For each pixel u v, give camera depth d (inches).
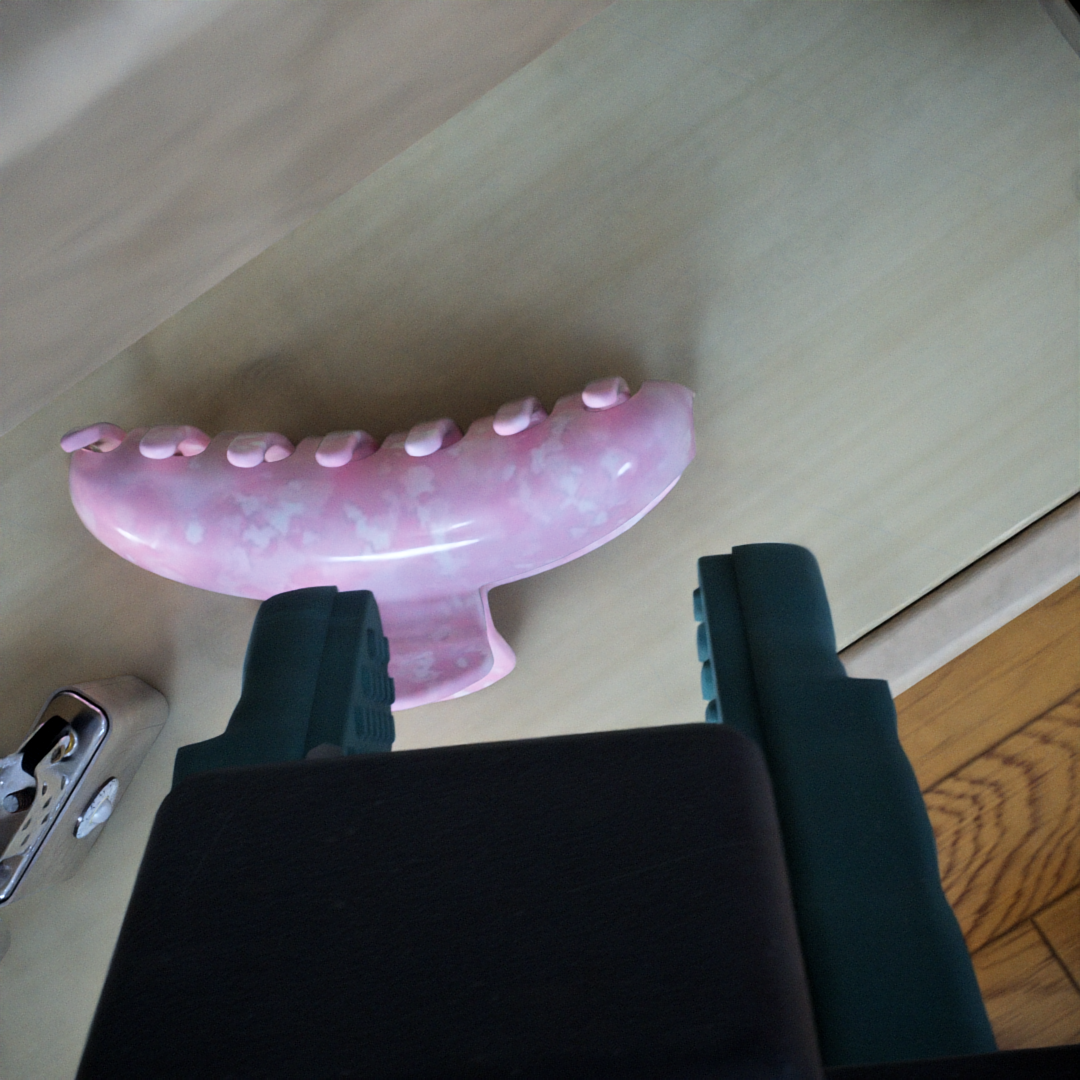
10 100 2.05
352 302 18.48
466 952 4.54
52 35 2.04
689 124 18.16
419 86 2.63
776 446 18.07
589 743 5.28
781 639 8.83
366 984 4.48
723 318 18.12
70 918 18.75
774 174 18.08
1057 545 17.80
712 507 18.13
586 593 18.25
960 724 49.01
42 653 18.78
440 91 2.70
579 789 5.09
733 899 4.63
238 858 4.97
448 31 2.52
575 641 18.26
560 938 4.55
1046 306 17.83
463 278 18.37
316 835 5.02
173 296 2.80
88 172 2.24
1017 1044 48.86
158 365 18.67
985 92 17.88
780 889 4.74
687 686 18.15
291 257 18.54
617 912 4.62
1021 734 48.86
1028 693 48.84
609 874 4.75
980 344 17.89
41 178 2.17
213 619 18.61
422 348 18.41
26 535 18.80
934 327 17.93
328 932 4.66
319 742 8.49
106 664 18.72
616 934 4.55
